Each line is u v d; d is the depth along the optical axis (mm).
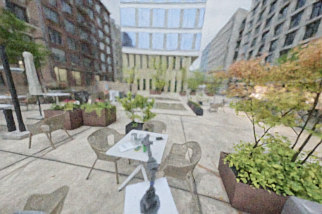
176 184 1875
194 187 1850
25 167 2121
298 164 1523
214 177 2087
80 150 2648
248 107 1620
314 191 1285
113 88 12134
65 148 2708
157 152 1530
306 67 1271
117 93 8103
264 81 1570
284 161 1632
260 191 1440
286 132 4784
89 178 1916
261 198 1454
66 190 916
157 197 1102
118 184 1821
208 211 1533
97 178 1919
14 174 1967
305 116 5439
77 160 2324
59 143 2907
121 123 4491
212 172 2200
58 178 1908
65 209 1476
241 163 1602
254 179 1448
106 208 1493
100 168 2130
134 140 1778
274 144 1393
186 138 3520
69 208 1487
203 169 2255
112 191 1709
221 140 3575
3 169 2060
